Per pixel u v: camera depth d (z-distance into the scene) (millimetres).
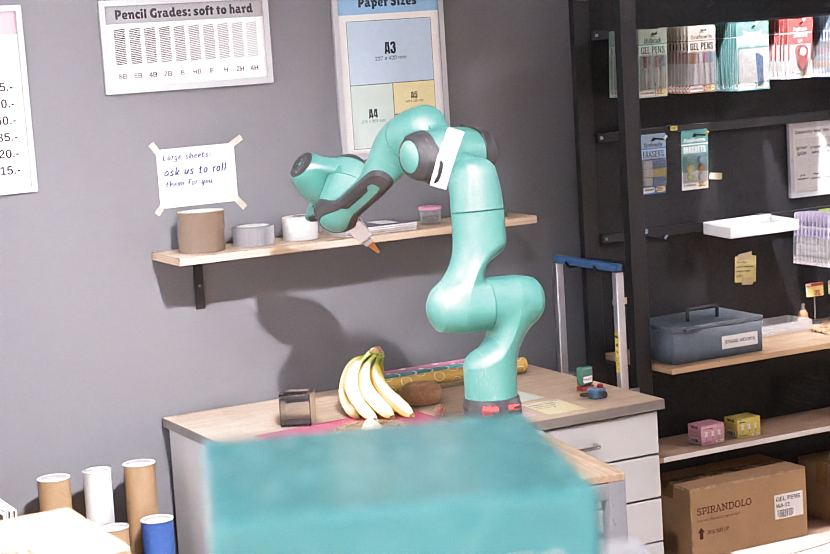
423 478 1016
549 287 5375
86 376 4759
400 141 4042
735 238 5530
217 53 4841
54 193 4681
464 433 1119
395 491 992
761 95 5529
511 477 1007
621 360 5045
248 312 4949
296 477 1037
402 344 5170
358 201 4175
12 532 2476
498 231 3892
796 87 5585
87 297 4743
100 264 4751
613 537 3831
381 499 978
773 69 5389
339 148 5031
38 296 4685
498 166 5263
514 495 972
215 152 4867
